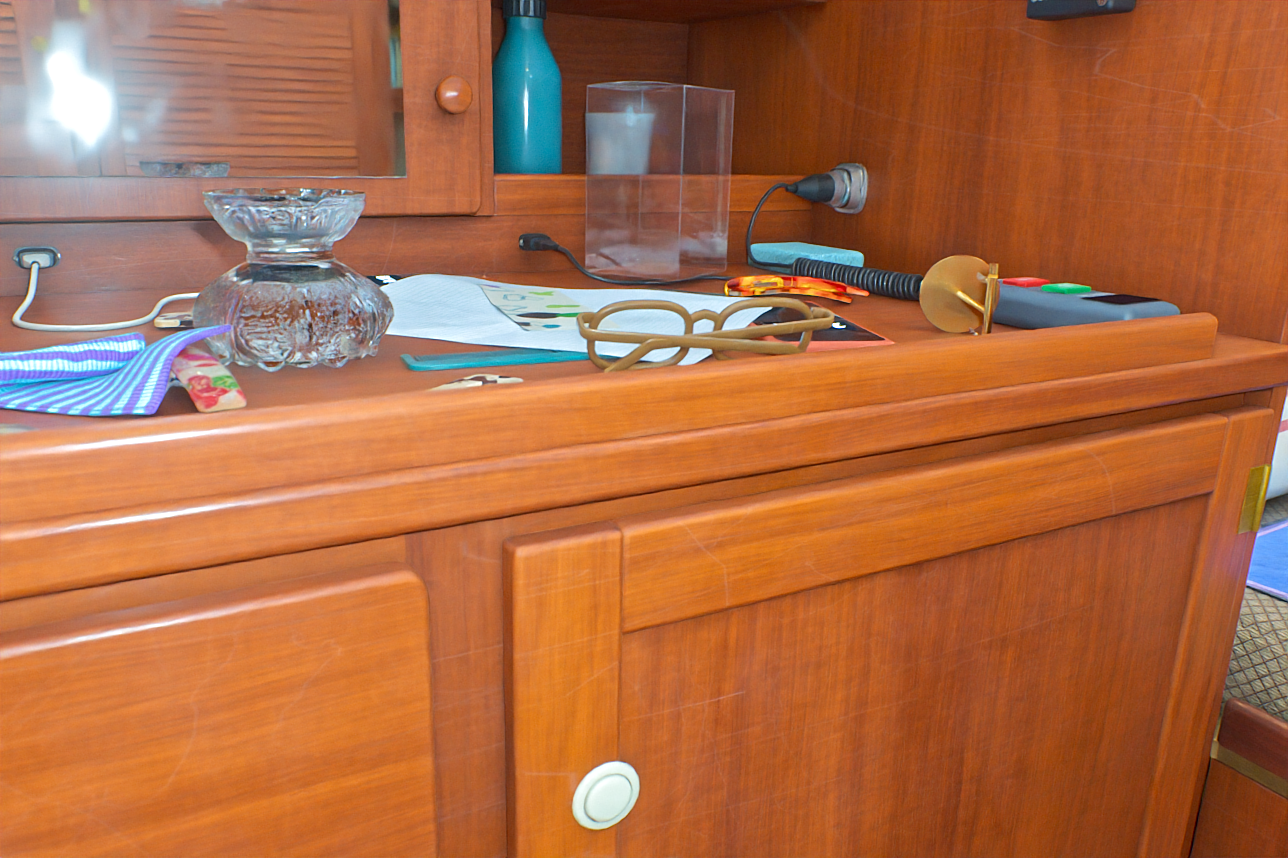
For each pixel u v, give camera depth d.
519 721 0.407
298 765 0.361
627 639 0.429
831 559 0.470
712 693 0.461
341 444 0.347
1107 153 0.732
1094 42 0.730
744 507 0.437
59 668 0.313
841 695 0.505
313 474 0.345
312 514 0.344
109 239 0.730
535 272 0.889
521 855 0.426
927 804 0.564
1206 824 0.747
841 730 0.512
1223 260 0.666
